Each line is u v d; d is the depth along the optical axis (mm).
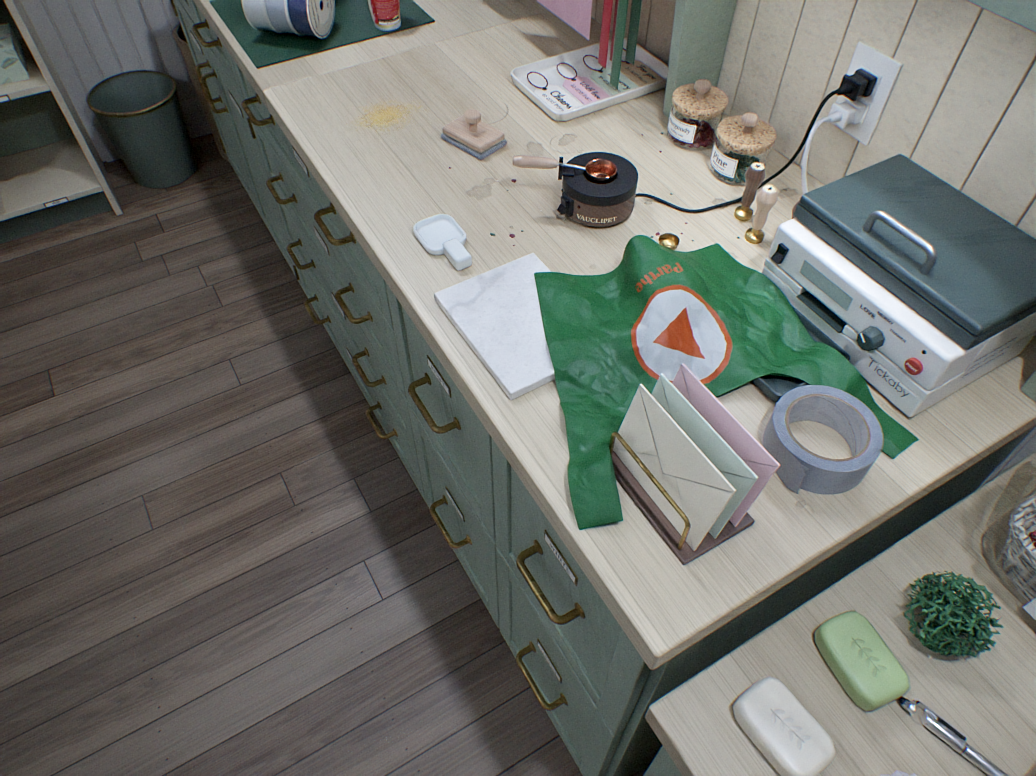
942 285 763
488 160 1137
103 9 2355
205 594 1644
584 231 1031
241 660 1553
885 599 808
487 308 916
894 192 861
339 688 1517
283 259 2343
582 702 1118
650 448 734
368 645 1573
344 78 1290
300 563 1691
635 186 1008
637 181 1013
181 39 2335
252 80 1313
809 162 1103
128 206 2511
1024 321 784
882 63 932
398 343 1228
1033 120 808
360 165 1128
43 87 2116
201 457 1872
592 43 1369
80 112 2524
